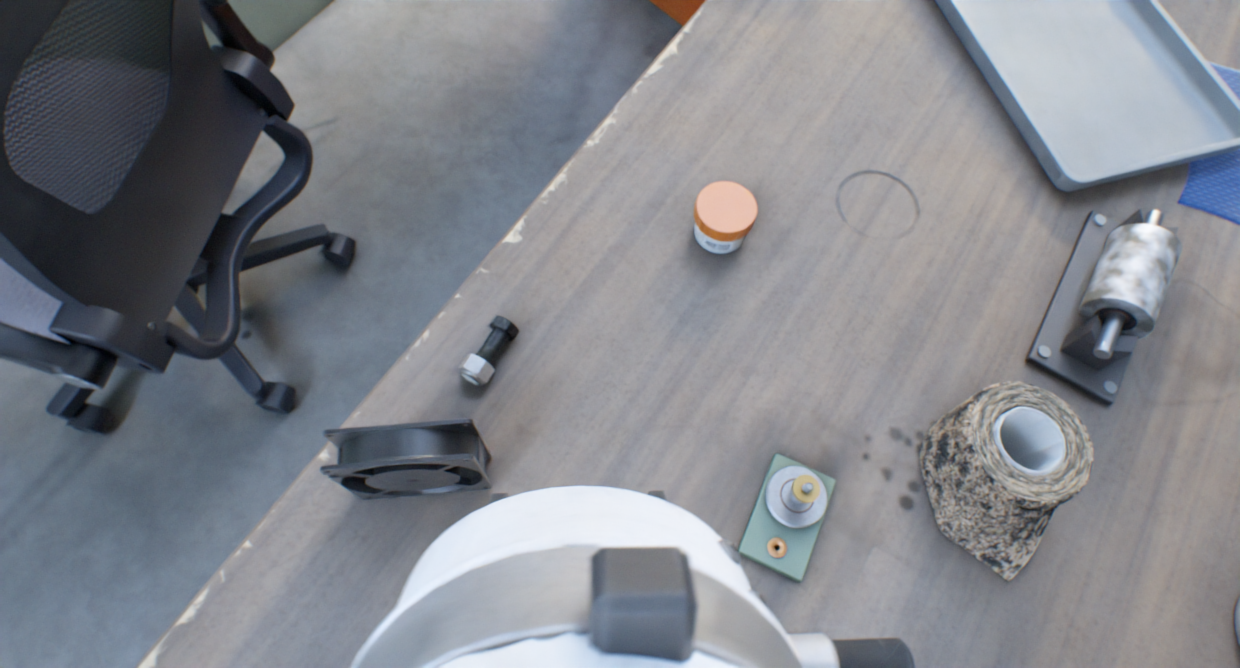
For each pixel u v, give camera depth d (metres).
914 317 0.589
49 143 0.849
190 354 1.084
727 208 0.578
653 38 1.924
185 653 0.465
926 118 0.678
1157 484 0.537
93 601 1.292
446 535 0.149
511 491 0.516
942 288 0.601
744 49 0.706
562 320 0.575
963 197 0.641
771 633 0.103
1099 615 0.497
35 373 1.466
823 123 0.671
